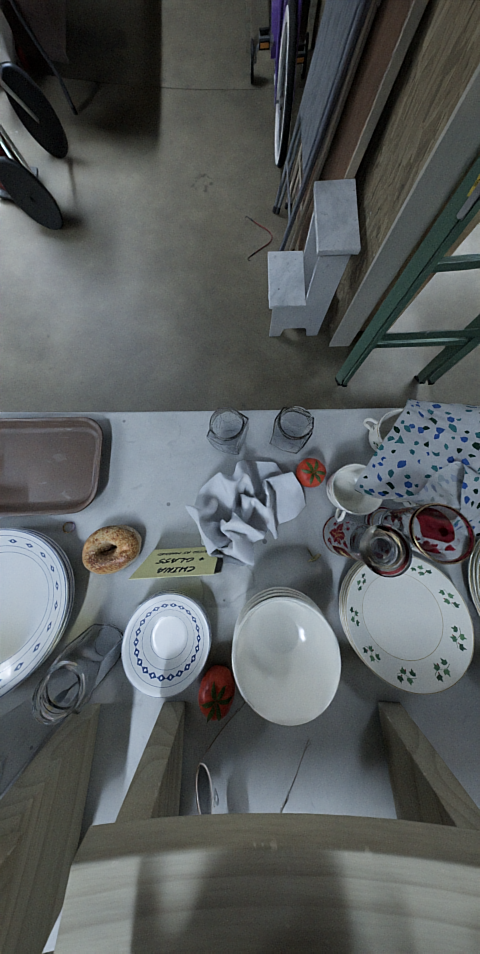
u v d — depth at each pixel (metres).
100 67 1.705
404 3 0.717
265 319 1.348
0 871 0.215
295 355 1.300
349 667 0.356
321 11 1.631
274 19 1.383
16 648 0.346
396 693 0.351
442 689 0.322
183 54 1.735
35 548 0.364
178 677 0.331
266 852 0.211
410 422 0.372
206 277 1.407
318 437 0.430
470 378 1.267
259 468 0.408
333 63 0.898
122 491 0.410
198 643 0.340
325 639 0.301
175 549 0.386
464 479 0.339
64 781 0.291
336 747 0.338
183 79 1.699
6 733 0.344
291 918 0.206
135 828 0.225
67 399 1.246
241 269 1.418
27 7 1.588
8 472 0.414
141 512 0.403
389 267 0.887
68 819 0.302
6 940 0.249
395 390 1.255
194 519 0.369
